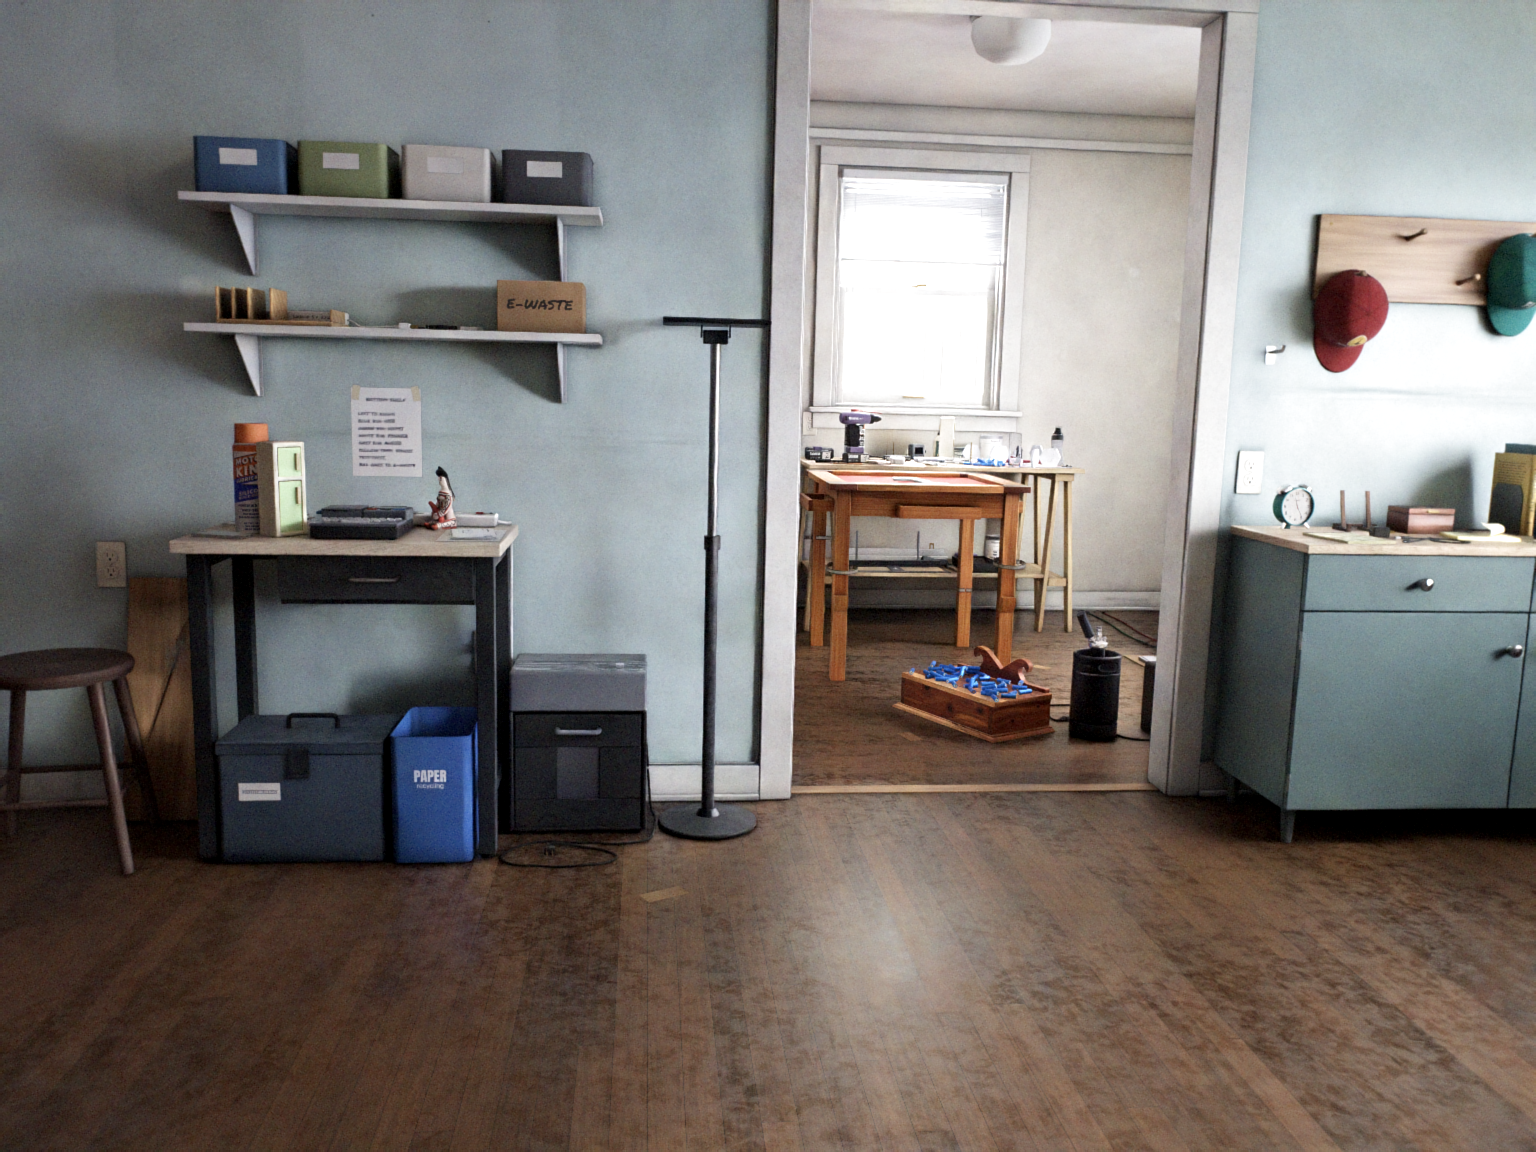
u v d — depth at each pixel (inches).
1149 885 112.56
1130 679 193.67
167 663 123.13
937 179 237.89
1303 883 113.92
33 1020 84.53
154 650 123.07
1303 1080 81.01
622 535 128.10
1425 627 120.11
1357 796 122.10
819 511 209.45
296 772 111.09
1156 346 248.58
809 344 241.78
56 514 122.33
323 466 124.13
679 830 121.99
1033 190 241.55
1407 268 131.27
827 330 241.01
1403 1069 82.64
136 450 122.16
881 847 120.24
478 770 113.51
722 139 123.17
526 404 125.17
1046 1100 77.99
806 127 123.10
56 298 119.35
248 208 116.29
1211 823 129.31
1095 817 130.26
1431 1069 82.73
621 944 98.14
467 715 122.26
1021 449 244.04
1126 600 255.32
